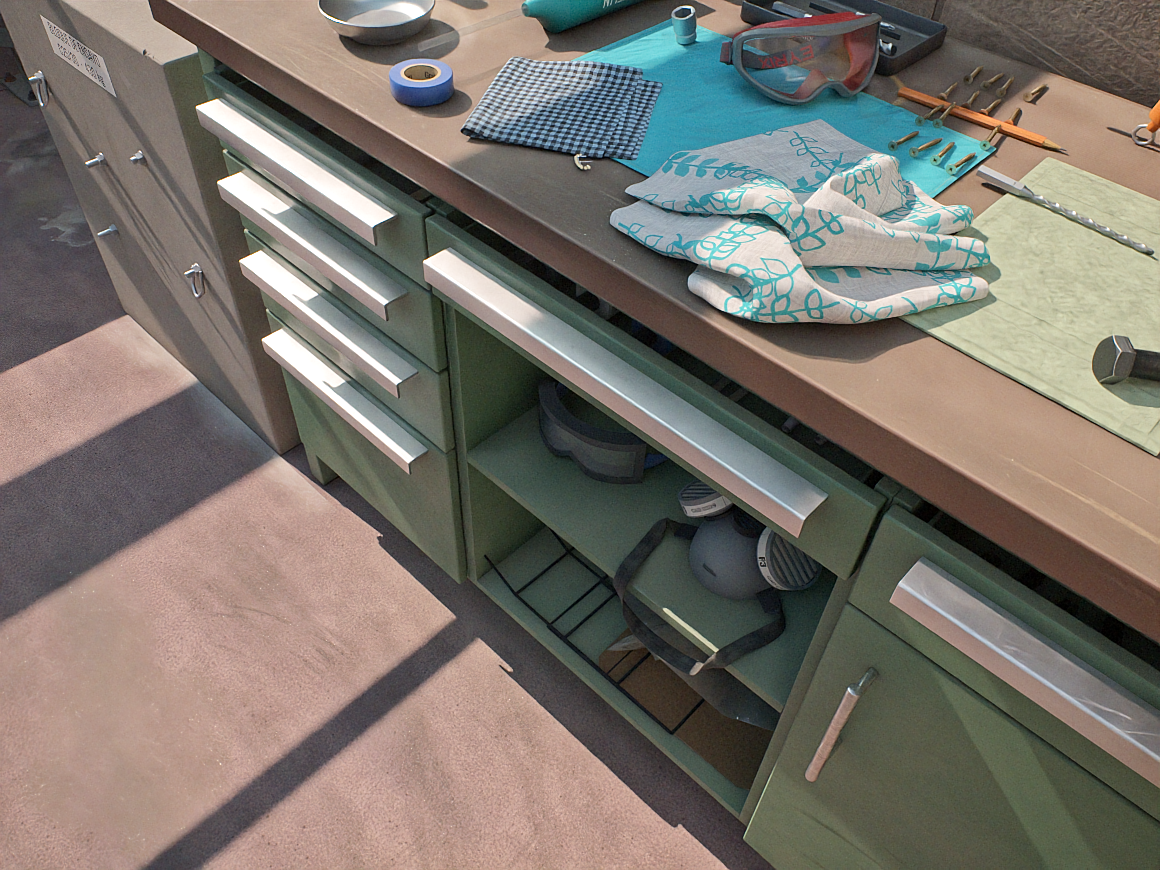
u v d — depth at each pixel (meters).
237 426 1.797
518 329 0.838
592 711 1.414
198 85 1.246
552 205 0.787
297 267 1.217
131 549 1.590
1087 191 0.824
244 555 1.590
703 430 0.753
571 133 0.857
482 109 0.873
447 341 1.059
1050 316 0.699
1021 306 0.707
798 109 0.914
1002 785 0.745
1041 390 0.642
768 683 0.970
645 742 1.383
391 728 1.384
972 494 0.596
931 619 0.651
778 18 1.025
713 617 1.023
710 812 1.314
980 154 0.866
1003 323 0.692
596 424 1.221
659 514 1.120
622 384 0.787
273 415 1.675
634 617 1.076
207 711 1.393
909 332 0.687
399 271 1.023
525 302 0.859
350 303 1.148
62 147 1.707
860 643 0.780
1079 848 0.718
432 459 1.219
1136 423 0.623
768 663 0.986
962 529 0.790
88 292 2.061
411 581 1.565
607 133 0.860
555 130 0.860
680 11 0.993
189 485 1.692
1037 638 0.629
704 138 0.868
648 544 1.086
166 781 1.318
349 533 1.630
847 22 0.883
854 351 0.670
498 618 1.521
